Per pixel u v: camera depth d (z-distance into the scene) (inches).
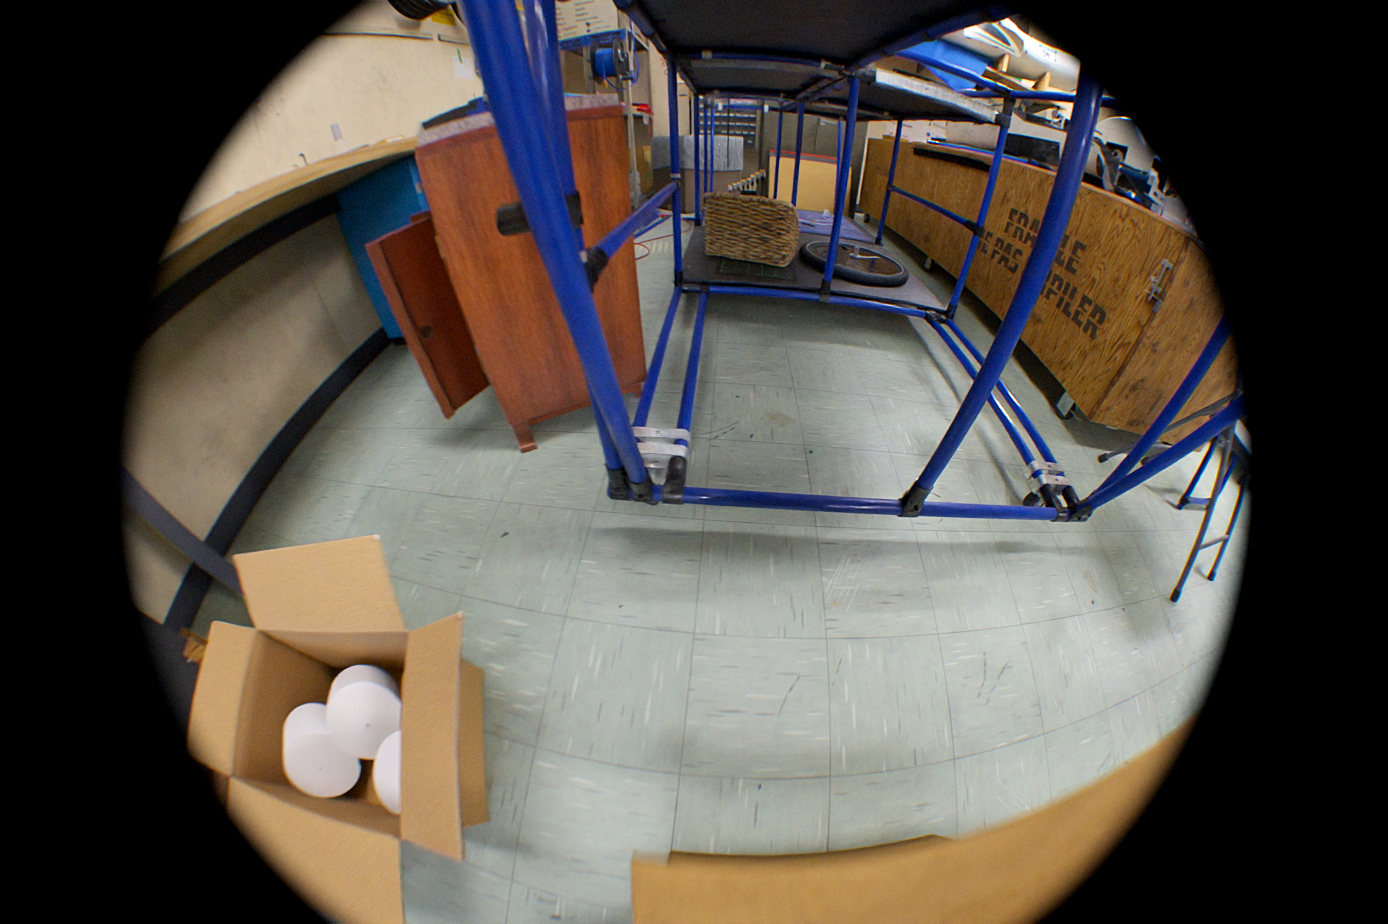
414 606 23.69
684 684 20.93
